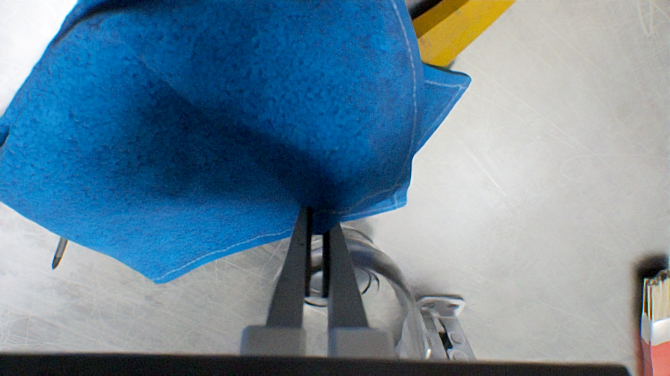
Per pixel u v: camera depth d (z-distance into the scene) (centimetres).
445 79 20.8
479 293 33.7
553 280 34.2
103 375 9.7
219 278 28.7
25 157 17.2
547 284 34.4
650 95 26.2
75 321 28.8
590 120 26.5
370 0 17.8
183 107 18.2
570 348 39.9
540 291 34.7
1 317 27.7
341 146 16.0
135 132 18.1
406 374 10.2
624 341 40.7
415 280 31.8
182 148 19.1
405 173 19.6
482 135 25.9
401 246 29.7
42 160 17.5
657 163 29.3
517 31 22.7
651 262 34.9
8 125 18.6
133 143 18.4
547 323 37.2
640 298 37.4
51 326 28.7
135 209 21.3
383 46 17.3
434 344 32.0
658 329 37.6
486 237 30.5
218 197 21.7
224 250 26.9
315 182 16.5
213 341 32.0
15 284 26.5
